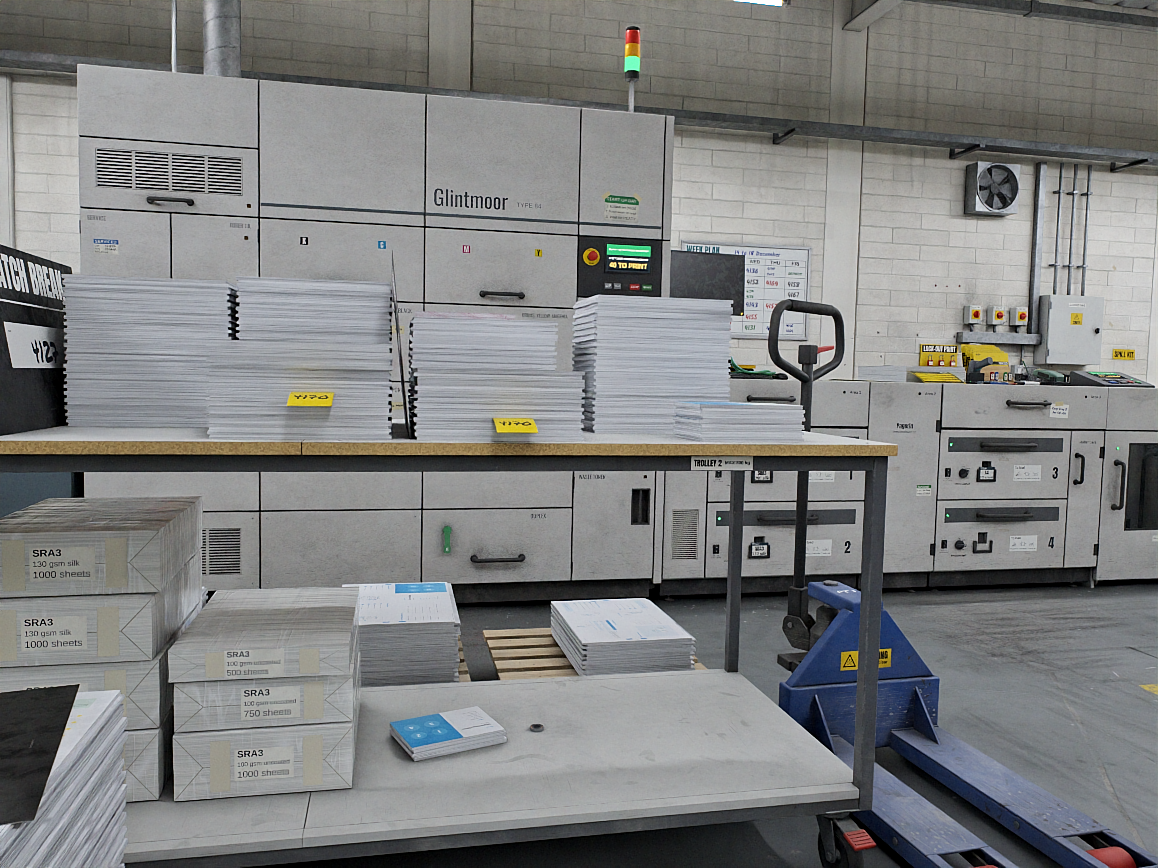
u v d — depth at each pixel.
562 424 1.568
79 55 5.021
